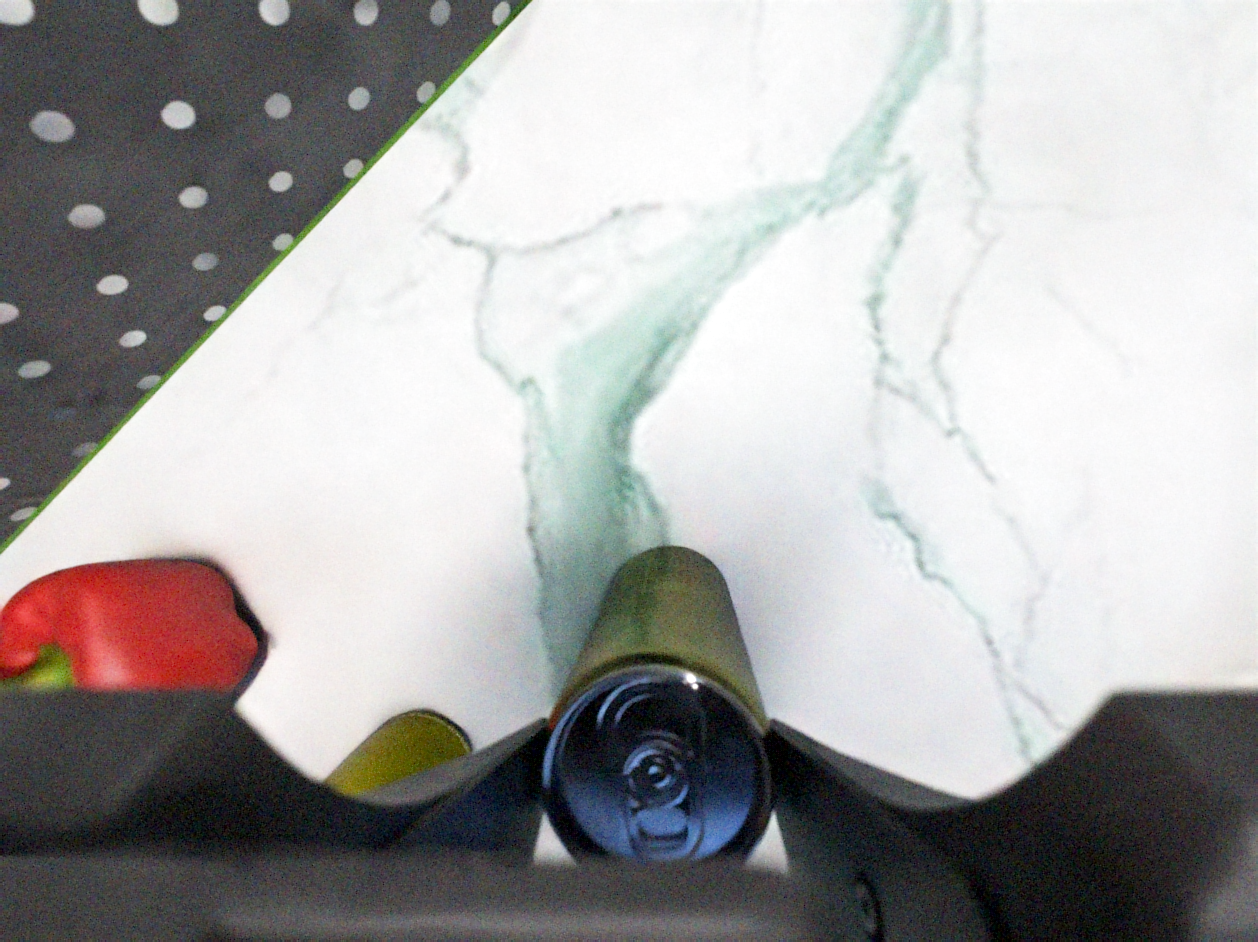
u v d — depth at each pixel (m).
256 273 0.253
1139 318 0.230
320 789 0.051
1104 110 0.228
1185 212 0.227
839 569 0.245
